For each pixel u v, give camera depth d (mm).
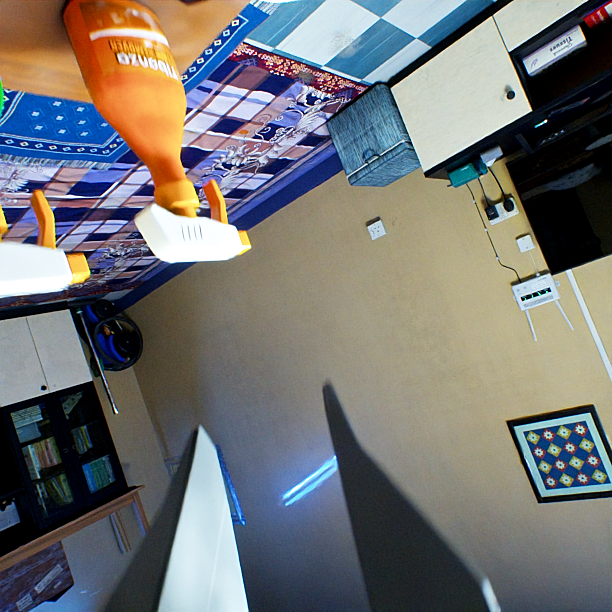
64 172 2163
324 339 3398
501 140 2195
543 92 2308
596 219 2162
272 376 3740
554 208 2252
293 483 3780
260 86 2068
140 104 404
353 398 3329
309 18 1767
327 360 3410
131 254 3579
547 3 1946
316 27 1831
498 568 2902
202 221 421
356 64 2185
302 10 1712
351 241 3153
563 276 2464
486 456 2841
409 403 3084
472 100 2167
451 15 2082
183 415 4462
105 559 4104
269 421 3831
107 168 2256
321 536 3692
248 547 4208
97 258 3398
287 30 1787
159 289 4390
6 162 1930
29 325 3847
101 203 2592
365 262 3116
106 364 4564
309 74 2117
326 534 3660
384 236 3011
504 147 2332
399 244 2960
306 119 2515
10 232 2535
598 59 2164
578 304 2443
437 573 96
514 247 2579
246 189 3157
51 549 3503
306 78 2142
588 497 2532
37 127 1791
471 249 2712
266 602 4178
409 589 96
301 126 2570
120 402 4623
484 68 2118
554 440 2599
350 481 121
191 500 139
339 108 2528
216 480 157
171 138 418
